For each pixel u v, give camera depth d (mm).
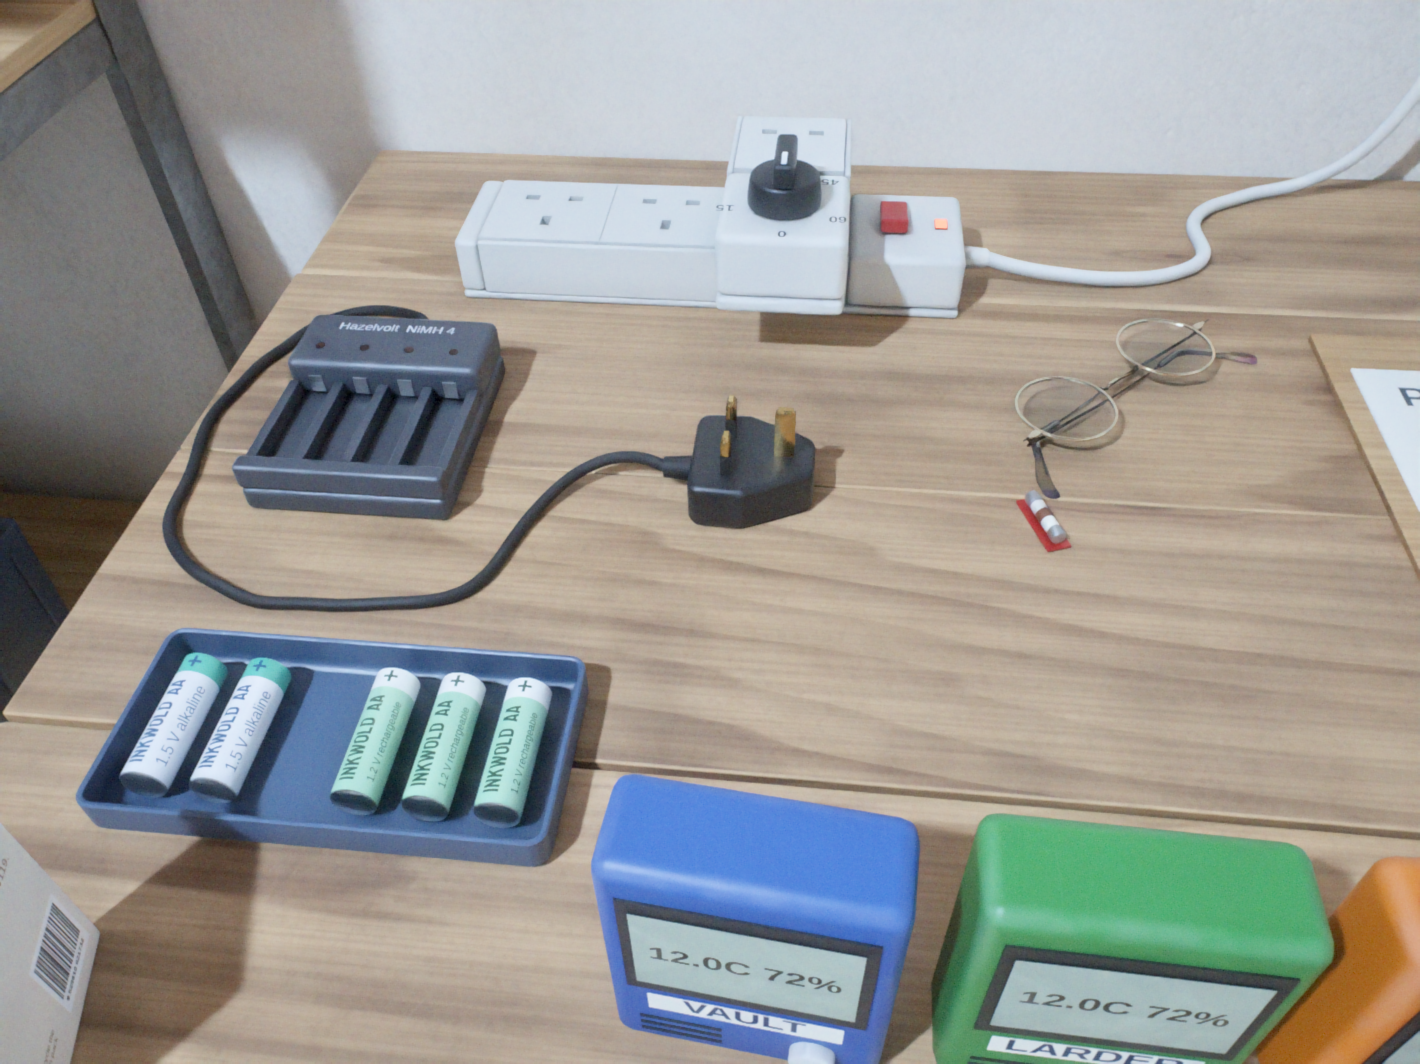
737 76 630
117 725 364
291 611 418
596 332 541
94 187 730
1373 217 599
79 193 734
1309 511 444
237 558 438
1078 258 577
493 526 448
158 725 360
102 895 340
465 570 431
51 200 741
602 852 245
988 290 559
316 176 706
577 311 554
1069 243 588
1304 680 386
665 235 538
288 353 534
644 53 627
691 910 245
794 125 532
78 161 717
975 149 646
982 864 244
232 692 390
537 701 366
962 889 265
